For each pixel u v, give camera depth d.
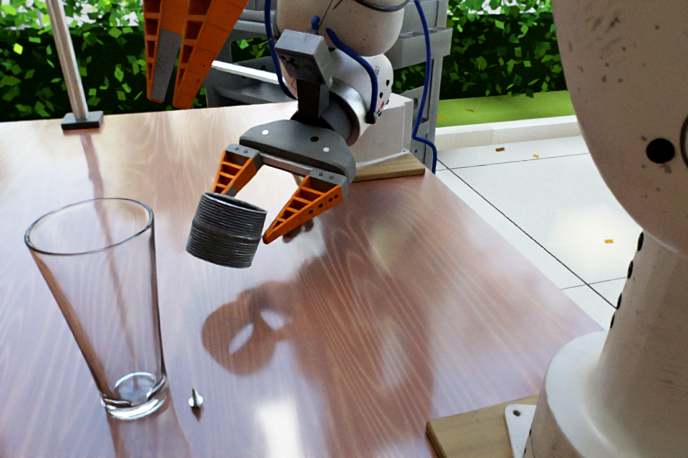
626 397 0.226
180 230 0.573
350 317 0.443
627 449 0.227
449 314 0.448
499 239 0.560
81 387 0.373
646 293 0.209
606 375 0.240
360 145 0.692
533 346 0.413
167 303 0.459
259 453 0.326
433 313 0.449
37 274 0.497
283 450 0.328
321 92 0.495
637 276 0.216
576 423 0.243
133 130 0.867
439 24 1.438
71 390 0.370
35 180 0.688
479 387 0.375
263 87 1.801
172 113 0.952
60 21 0.807
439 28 1.432
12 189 0.663
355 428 0.343
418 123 0.766
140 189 0.665
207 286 0.481
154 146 0.802
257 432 0.340
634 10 0.090
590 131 0.112
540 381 0.380
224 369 0.389
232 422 0.347
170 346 0.411
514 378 0.383
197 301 0.462
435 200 0.642
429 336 0.423
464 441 0.322
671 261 0.195
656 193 0.103
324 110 0.515
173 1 0.312
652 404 0.215
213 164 0.740
